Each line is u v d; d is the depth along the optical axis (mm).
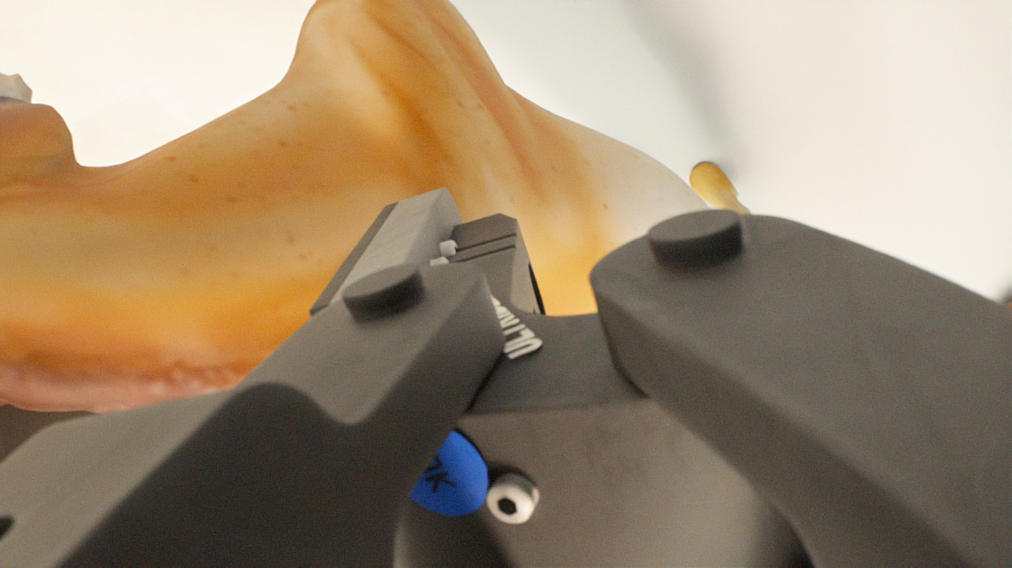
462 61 105
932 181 223
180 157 85
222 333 80
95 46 191
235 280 80
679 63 201
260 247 82
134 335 75
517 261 70
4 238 70
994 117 196
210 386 81
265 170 88
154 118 211
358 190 92
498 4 189
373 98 97
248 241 82
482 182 99
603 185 114
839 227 242
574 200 109
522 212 102
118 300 74
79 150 217
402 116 97
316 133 95
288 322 85
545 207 104
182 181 83
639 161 122
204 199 82
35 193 74
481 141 100
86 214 74
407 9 102
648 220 116
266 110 94
